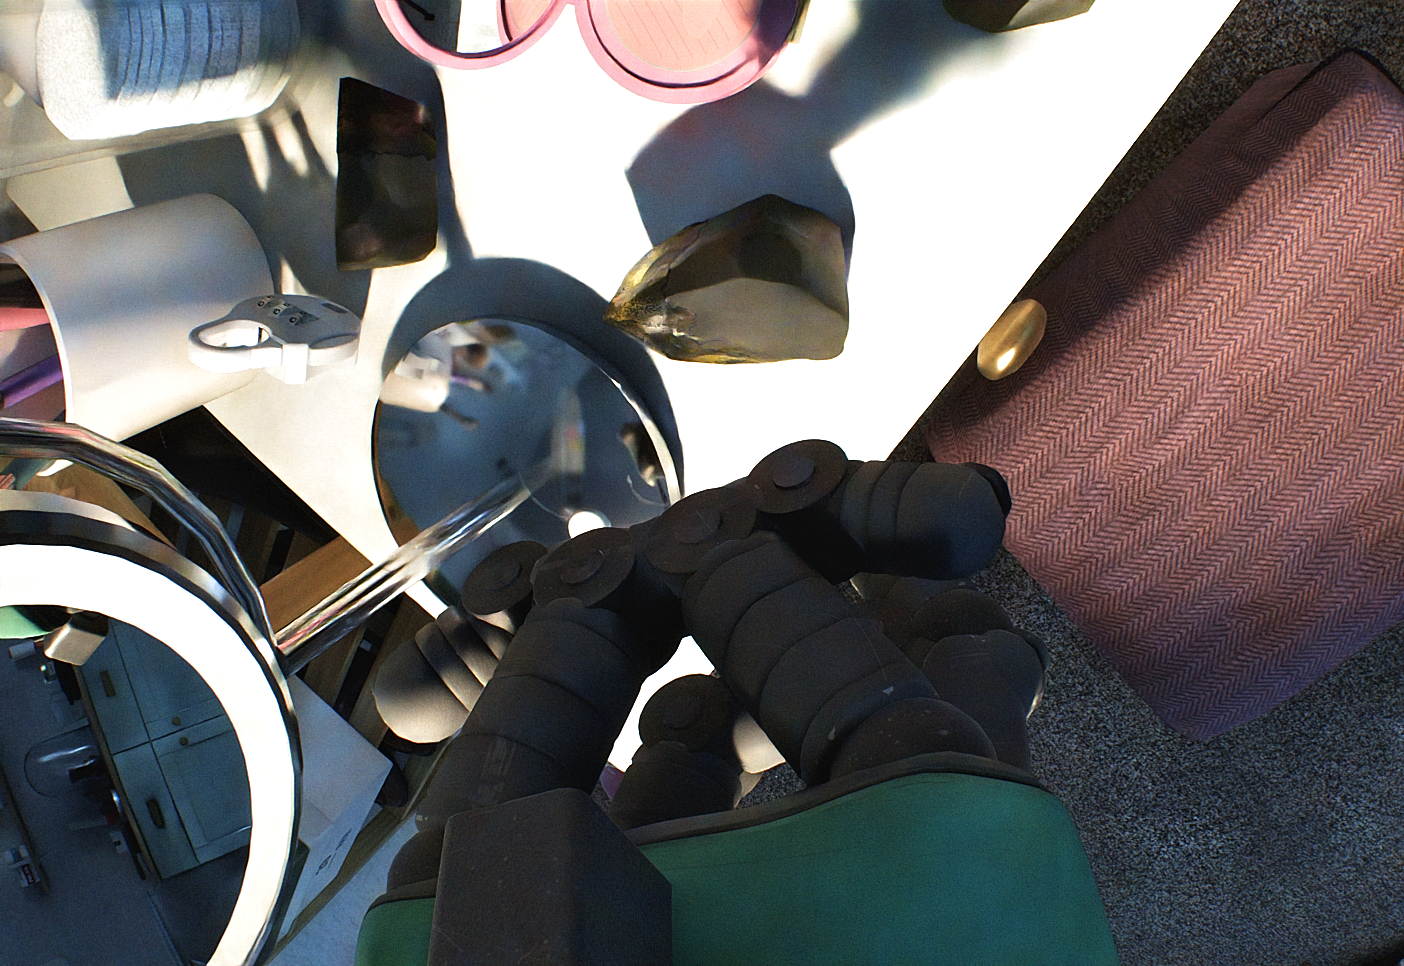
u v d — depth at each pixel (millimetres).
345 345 298
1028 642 154
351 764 685
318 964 1071
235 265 308
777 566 128
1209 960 1180
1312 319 473
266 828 194
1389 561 504
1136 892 1181
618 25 242
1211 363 510
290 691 700
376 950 96
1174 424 525
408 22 211
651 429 286
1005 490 133
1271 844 1083
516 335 285
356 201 263
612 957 71
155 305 275
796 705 110
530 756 121
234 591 199
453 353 292
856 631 115
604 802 1458
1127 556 565
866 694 106
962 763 92
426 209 280
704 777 156
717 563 132
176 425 519
